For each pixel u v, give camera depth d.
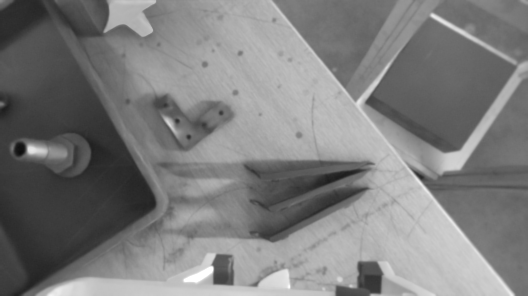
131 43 0.371
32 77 0.376
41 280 0.347
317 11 1.279
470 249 0.311
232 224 0.338
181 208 0.345
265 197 0.337
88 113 0.364
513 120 1.162
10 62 0.381
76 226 0.353
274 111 0.345
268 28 0.355
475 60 0.955
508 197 1.139
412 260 0.316
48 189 0.360
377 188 0.326
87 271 0.350
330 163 0.334
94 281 0.145
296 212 0.332
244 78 0.352
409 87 0.968
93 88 0.332
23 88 0.376
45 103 0.371
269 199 0.337
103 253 0.320
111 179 0.354
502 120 1.166
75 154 0.342
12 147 0.293
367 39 1.247
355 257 0.322
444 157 1.033
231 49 0.357
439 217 0.317
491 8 0.340
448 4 1.228
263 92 0.349
